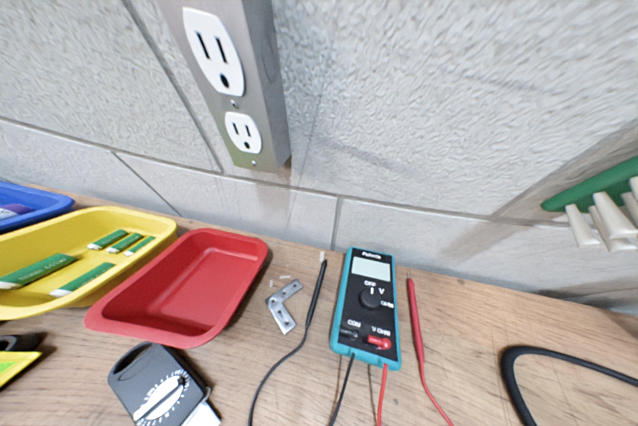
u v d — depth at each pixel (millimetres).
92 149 296
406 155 173
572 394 191
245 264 268
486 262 266
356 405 170
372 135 166
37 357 193
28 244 250
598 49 122
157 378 172
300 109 165
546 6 114
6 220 260
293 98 161
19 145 340
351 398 173
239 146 161
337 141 178
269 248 294
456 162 169
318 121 169
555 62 125
